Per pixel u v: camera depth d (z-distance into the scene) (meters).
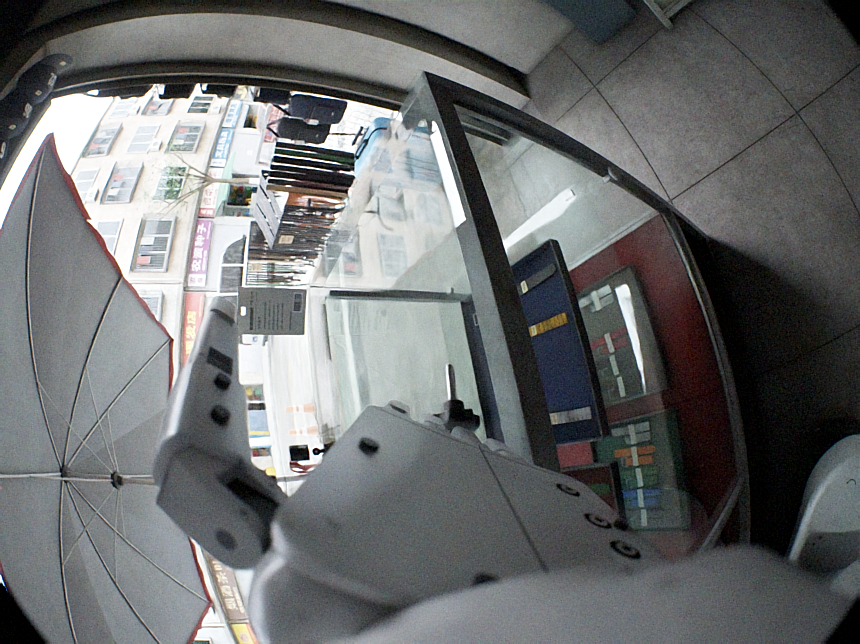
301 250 2.988
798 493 0.468
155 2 0.540
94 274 1.506
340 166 1.905
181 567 2.123
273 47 0.908
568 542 0.055
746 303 0.707
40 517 0.598
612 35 0.955
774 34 0.364
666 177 0.908
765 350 0.649
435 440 0.097
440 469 0.075
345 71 1.117
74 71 0.472
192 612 1.775
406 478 0.062
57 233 0.997
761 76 0.496
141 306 2.345
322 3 0.958
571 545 0.054
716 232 0.779
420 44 1.123
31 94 0.234
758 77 0.508
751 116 0.586
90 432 1.630
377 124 1.583
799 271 0.545
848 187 0.339
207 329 0.093
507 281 0.233
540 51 1.259
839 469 0.236
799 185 0.501
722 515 0.323
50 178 0.786
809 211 0.488
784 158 0.526
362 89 1.171
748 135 0.617
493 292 0.223
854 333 0.376
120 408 2.102
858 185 0.300
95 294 1.570
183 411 0.050
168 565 1.954
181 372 0.065
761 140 0.581
